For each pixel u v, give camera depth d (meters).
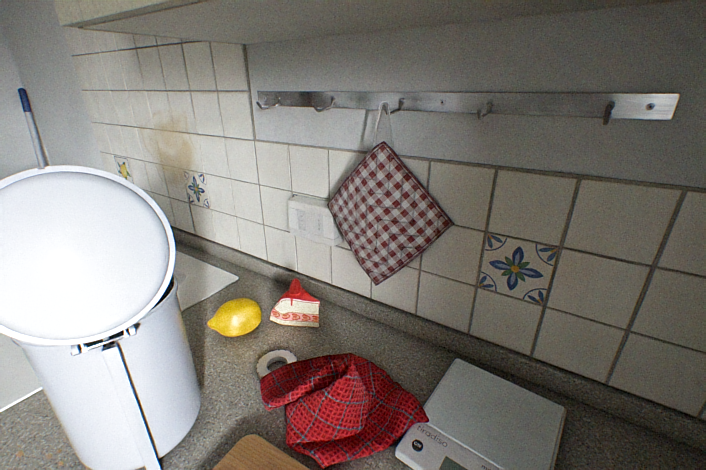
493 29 0.451
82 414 0.385
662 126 0.392
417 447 0.452
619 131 0.415
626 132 0.411
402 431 0.476
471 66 0.480
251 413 0.527
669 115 0.383
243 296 0.817
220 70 0.746
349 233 0.618
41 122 1.467
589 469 0.446
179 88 0.846
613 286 0.466
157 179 1.059
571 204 0.464
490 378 0.554
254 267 0.913
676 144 0.391
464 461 0.438
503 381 0.548
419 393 0.558
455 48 0.484
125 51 0.923
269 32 0.536
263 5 0.349
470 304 0.598
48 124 1.430
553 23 0.415
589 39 0.402
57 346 0.340
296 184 0.734
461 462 0.437
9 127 1.433
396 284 0.674
